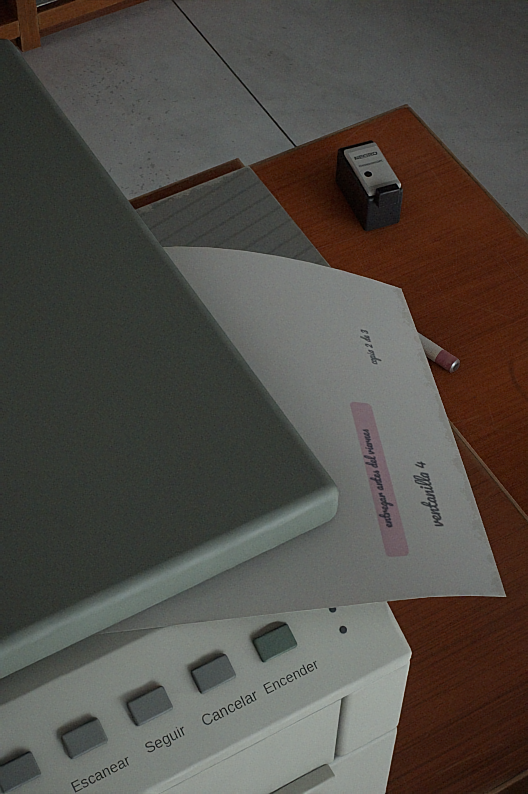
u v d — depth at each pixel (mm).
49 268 768
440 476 750
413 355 818
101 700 672
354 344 802
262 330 788
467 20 2463
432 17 2466
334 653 700
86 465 699
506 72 2392
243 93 2353
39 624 652
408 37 2436
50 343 740
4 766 653
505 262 1154
